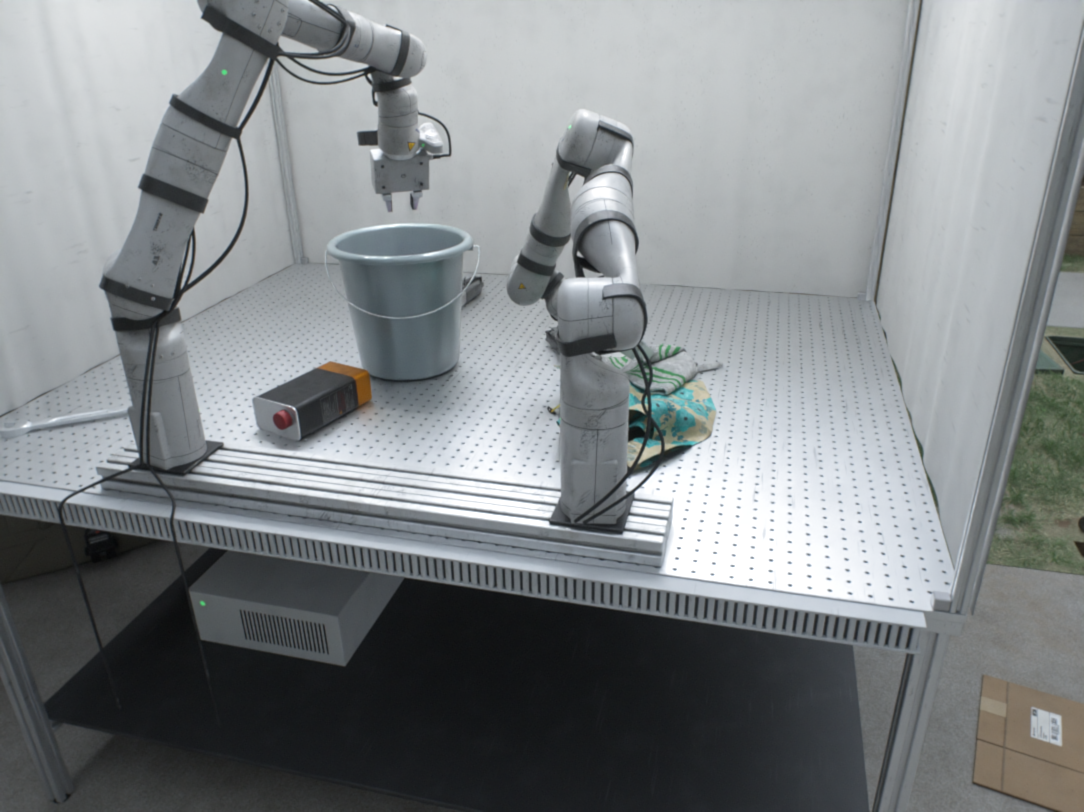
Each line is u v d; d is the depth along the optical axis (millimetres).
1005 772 1794
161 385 1246
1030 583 2398
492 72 2169
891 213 2005
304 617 1783
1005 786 1762
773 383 1683
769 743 1614
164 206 1150
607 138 1314
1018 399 910
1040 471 2983
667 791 1517
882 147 2020
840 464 1381
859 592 1078
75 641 2211
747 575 1113
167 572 2484
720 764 1570
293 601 1804
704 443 1453
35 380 1650
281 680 1778
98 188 1753
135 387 1245
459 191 2323
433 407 1595
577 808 1486
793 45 1973
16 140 1551
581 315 1022
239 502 1269
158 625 1941
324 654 1815
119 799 1761
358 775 1554
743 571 1121
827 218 2117
